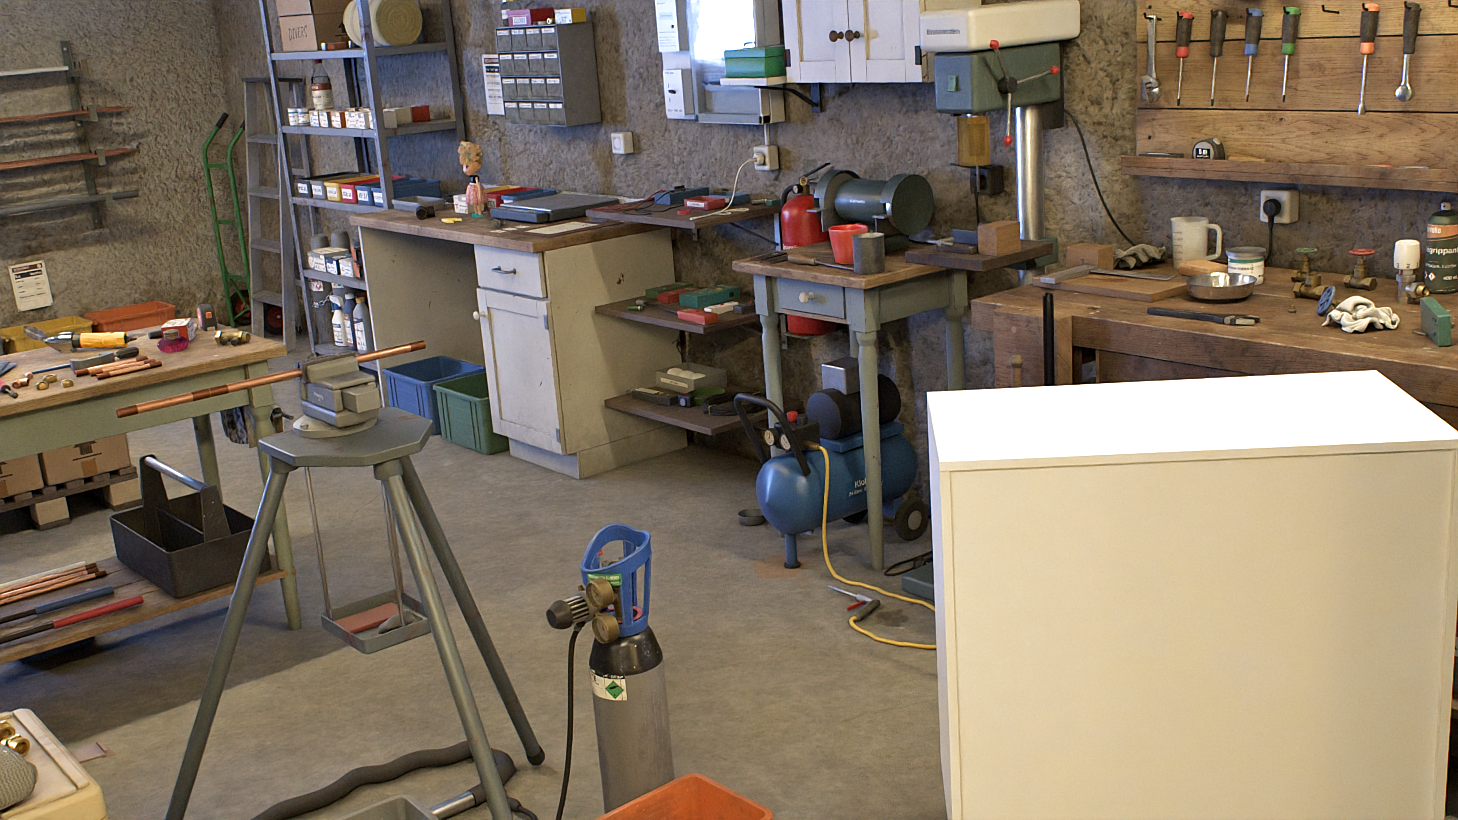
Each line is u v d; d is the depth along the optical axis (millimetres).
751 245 5062
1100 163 3894
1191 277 3331
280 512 4055
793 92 4589
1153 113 3679
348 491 5329
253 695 3766
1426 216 3269
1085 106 3894
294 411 6479
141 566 4110
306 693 3754
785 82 4417
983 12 3580
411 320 6236
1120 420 2527
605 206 5508
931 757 3219
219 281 8370
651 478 5216
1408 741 2460
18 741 2006
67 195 7799
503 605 4210
